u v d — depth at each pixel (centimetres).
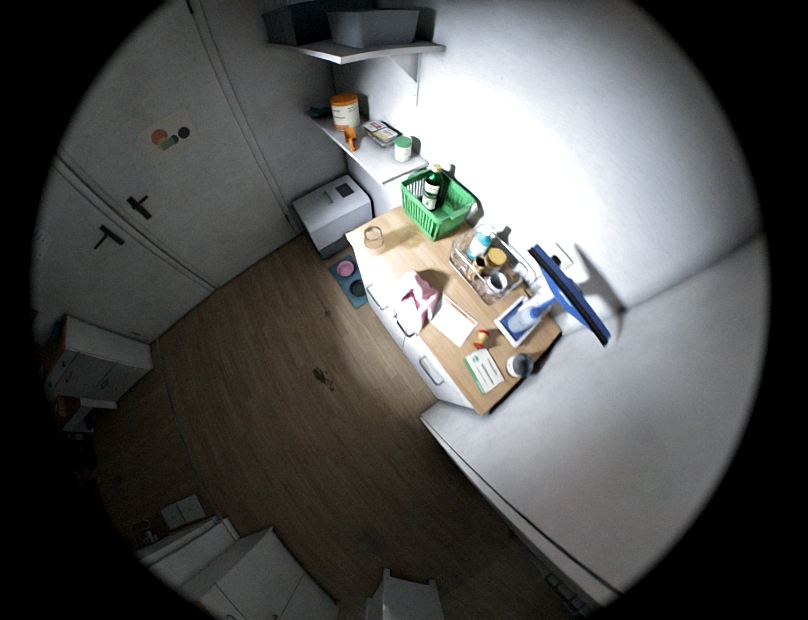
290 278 174.3
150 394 125.8
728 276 15.0
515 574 84.7
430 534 104.4
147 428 113.1
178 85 51.9
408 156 84.7
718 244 18.1
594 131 31.8
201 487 103.0
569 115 34.2
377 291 103.6
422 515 110.6
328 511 109.2
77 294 63.5
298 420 133.5
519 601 71.1
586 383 37.4
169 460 106.4
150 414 118.8
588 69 24.1
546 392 48.8
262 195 136.1
